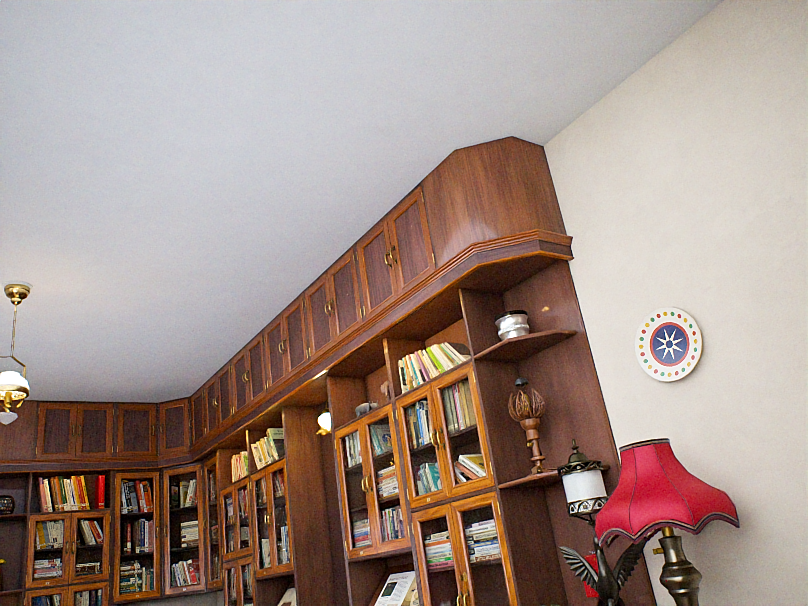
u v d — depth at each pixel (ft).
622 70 8.668
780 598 6.609
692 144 7.924
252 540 15.613
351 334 11.688
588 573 7.696
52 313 13.047
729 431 7.213
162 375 17.444
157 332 14.689
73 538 17.446
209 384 18.125
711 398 7.421
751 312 7.136
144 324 14.179
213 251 11.640
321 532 14.209
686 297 7.799
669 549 6.683
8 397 11.009
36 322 13.329
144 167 9.162
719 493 6.436
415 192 10.544
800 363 6.669
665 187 8.180
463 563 9.331
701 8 7.823
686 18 7.943
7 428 17.248
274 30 7.244
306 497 14.332
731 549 7.068
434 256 9.953
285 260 12.341
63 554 17.184
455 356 10.020
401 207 10.846
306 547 13.899
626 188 8.671
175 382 18.140
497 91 8.714
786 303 6.840
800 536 6.511
